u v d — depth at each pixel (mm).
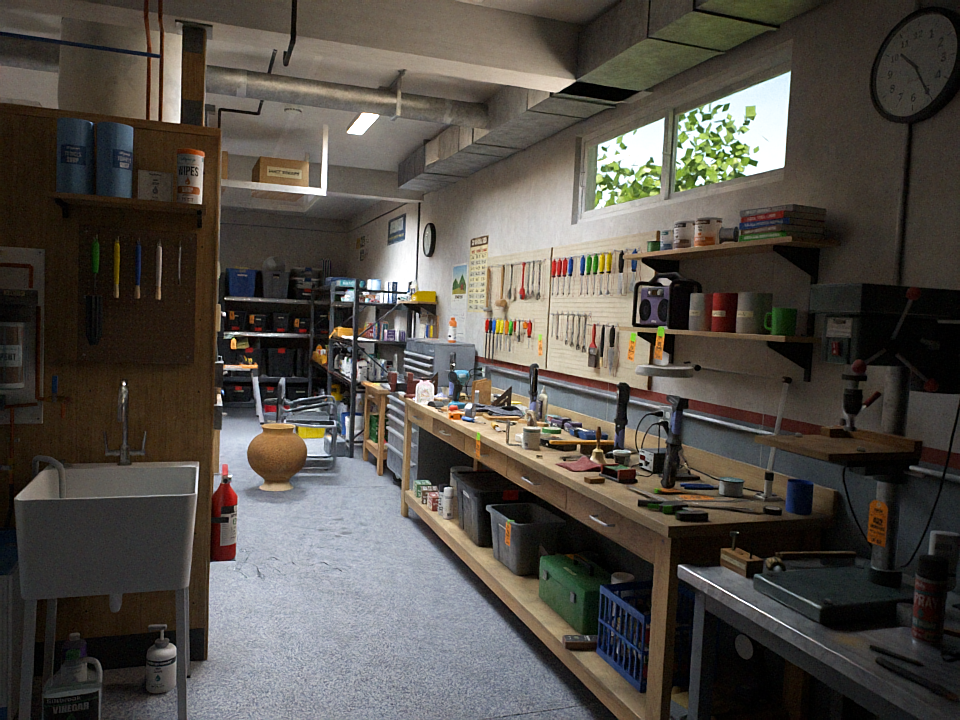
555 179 4807
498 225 5741
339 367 9267
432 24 3375
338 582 4294
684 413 3411
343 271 12093
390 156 6914
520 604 3578
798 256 2687
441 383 5998
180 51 3441
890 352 1941
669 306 3218
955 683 1617
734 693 2739
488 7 3454
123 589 2624
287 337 11271
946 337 2066
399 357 8608
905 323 2003
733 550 2329
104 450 3108
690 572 2267
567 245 4565
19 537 2505
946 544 2105
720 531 2447
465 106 4708
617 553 3979
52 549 2535
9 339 2848
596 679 2875
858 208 2550
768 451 2929
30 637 2555
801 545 2672
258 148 6830
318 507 5879
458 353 6026
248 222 11572
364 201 9888
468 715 2937
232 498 3303
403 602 4044
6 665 2654
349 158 7094
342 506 5942
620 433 3474
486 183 6014
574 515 3078
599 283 4179
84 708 2669
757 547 2613
